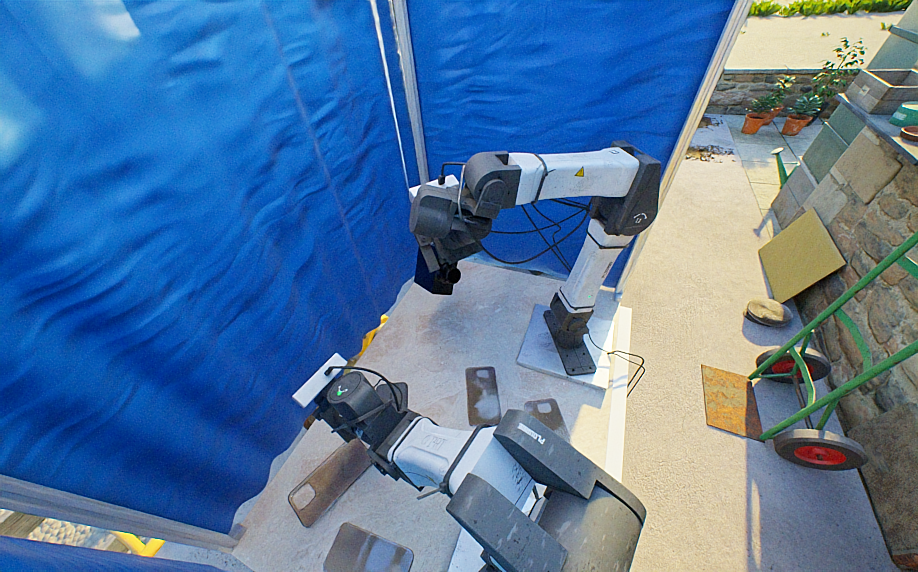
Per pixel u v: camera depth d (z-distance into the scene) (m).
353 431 0.488
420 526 0.572
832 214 1.859
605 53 0.588
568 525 0.217
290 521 0.594
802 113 3.653
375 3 0.625
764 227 2.501
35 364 0.316
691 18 0.521
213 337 0.483
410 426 0.399
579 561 0.201
